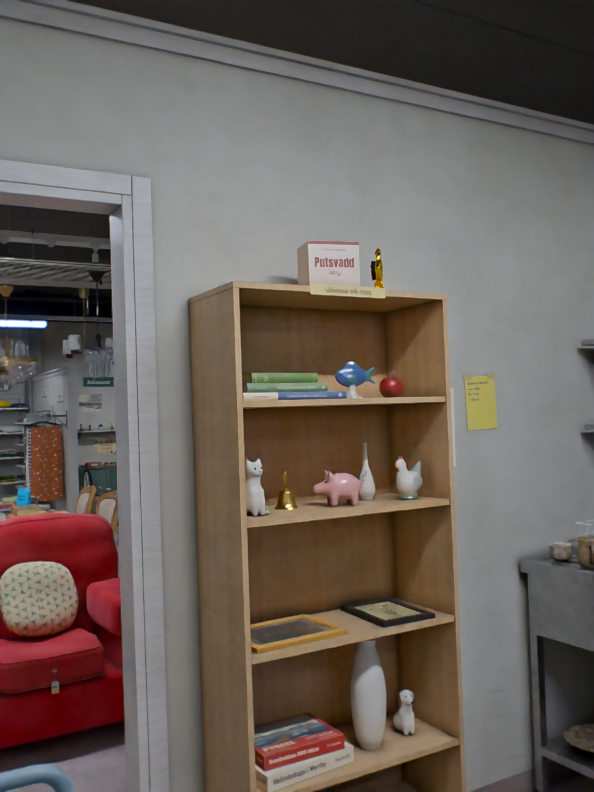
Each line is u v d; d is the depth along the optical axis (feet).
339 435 8.432
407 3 12.561
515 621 9.663
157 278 7.493
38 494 31.628
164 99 7.609
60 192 7.020
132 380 7.283
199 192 7.755
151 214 7.450
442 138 9.406
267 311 8.052
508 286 9.854
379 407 8.717
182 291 7.618
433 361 8.087
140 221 7.390
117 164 7.341
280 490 8.036
